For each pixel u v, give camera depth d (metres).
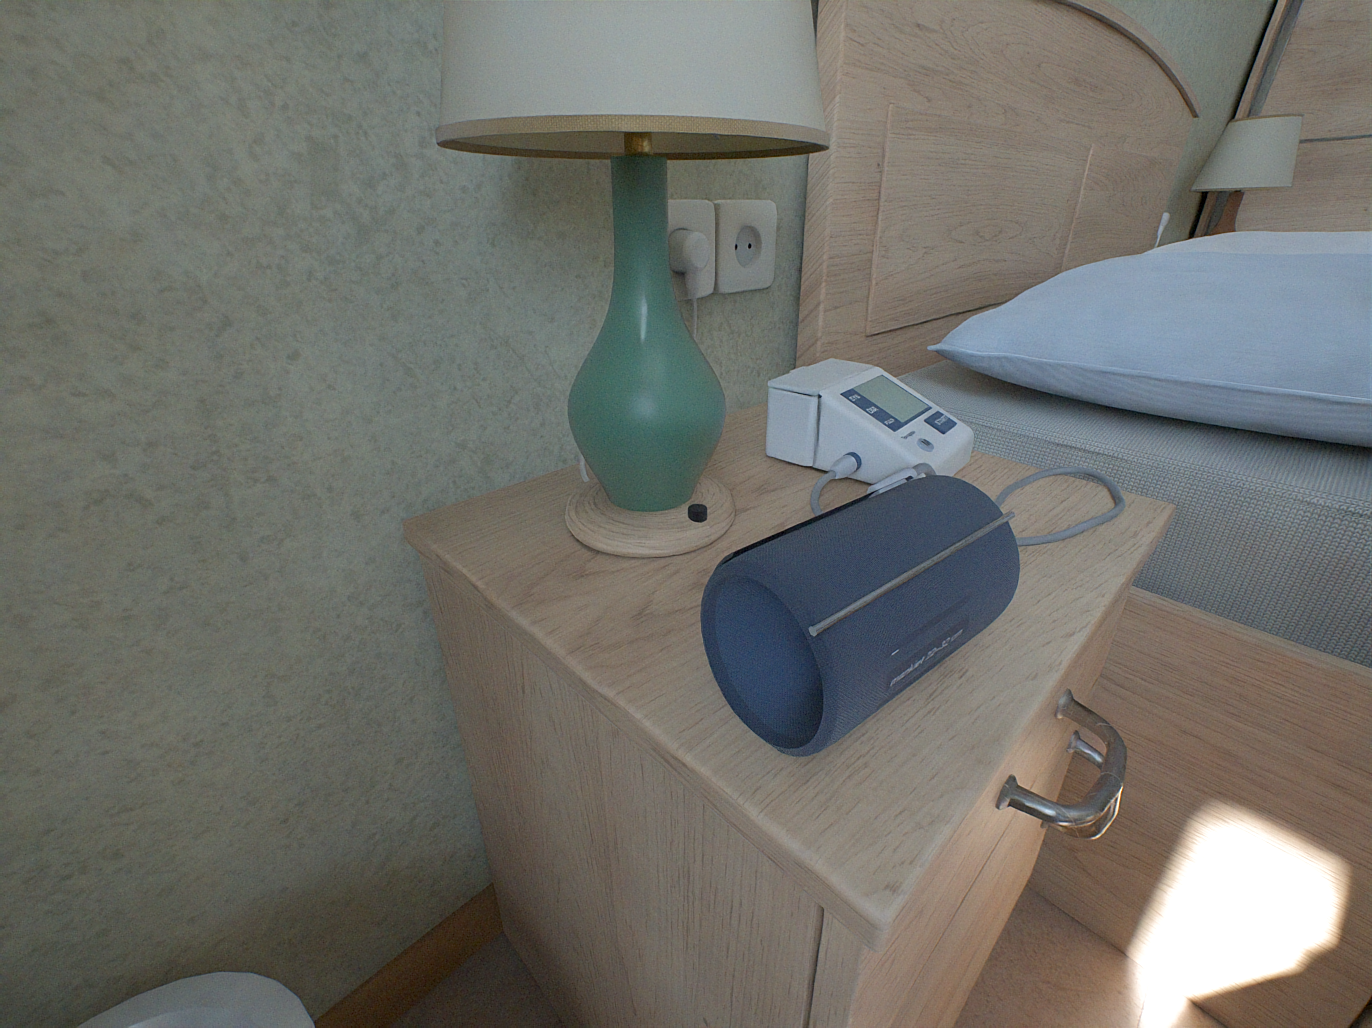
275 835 0.470
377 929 0.565
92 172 0.305
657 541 0.391
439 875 0.598
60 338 0.313
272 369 0.378
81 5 0.289
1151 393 0.540
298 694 0.449
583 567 0.389
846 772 0.250
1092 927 0.666
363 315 0.404
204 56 0.319
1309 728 0.477
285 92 0.344
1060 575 0.382
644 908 0.359
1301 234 1.134
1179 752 0.546
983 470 0.530
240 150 0.338
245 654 0.416
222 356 0.359
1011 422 0.625
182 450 0.359
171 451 0.356
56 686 0.354
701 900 0.303
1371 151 1.835
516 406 0.505
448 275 0.435
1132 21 1.013
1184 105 1.409
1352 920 0.503
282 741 0.451
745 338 0.676
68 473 0.330
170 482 0.360
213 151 0.331
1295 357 0.480
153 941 0.434
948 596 0.262
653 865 0.332
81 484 0.335
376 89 0.372
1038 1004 0.609
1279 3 1.836
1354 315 0.485
